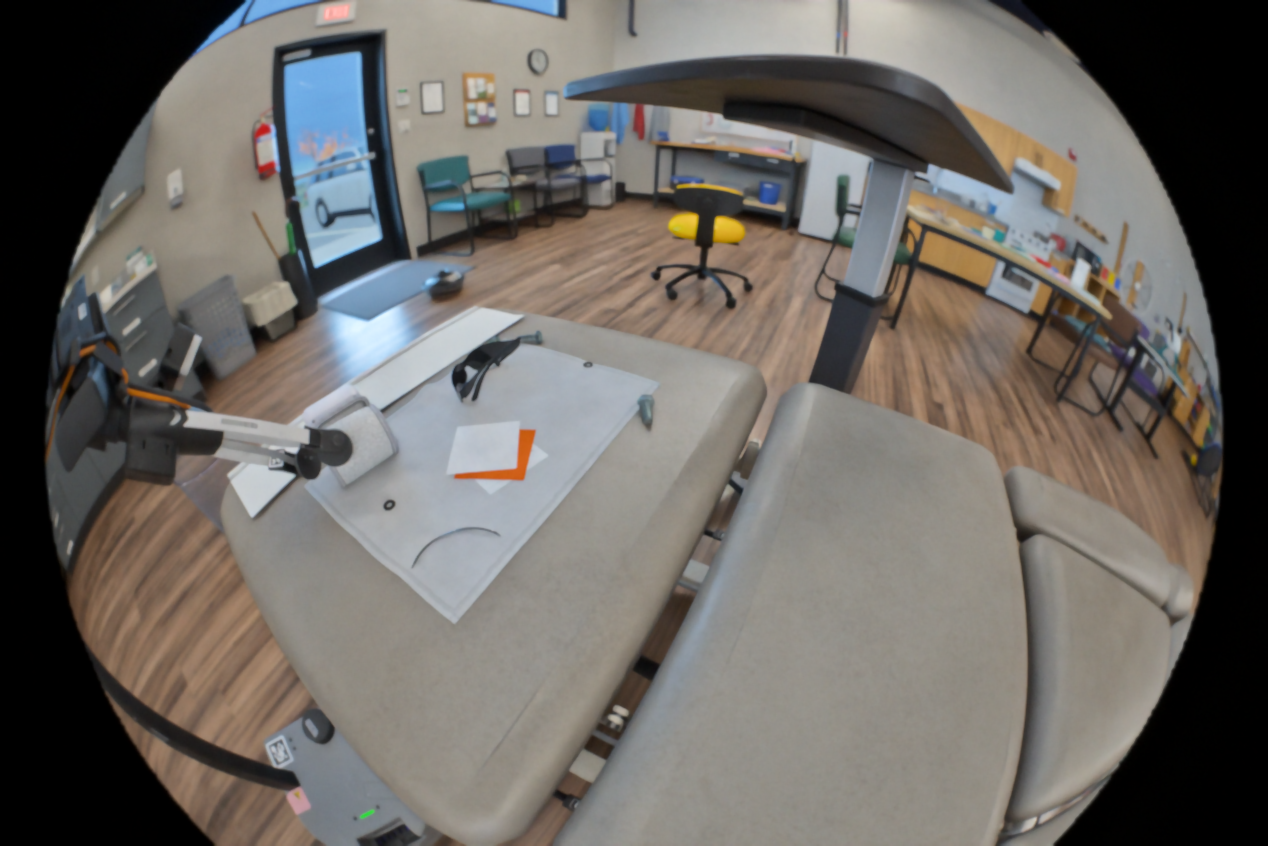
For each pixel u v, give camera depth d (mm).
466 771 198
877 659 258
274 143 1389
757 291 2408
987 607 279
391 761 194
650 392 517
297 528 331
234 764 242
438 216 3041
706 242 1963
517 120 3242
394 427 453
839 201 1965
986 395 1659
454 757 204
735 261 2894
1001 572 307
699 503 401
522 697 245
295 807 320
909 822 150
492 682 250
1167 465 1237
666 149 4540
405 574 308
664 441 451
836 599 303
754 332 1949
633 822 181
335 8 1033
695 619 312
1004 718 193
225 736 441
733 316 2084
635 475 411
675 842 169
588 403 496
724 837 169
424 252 3081
